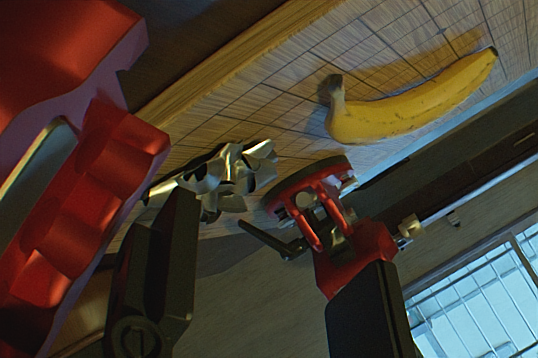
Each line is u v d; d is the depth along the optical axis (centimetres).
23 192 7.4
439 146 329.5
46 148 7.6
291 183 50.0
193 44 25.1
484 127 328.5
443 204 260.1
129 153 13.3
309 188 51.3
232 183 33.7
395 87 44.4
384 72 39.6
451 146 329.1
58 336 39.6
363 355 15.8
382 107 42.0
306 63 30.6
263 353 330.7
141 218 36.6
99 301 42.1
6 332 10.6
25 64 7.3
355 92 40.0
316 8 26.5
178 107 26.7
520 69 64.8
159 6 20.9
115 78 11.7
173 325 10.8
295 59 29.2
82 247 12.1
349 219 52.9
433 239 327.5
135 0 19.6
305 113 37.9
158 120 26.7
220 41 26.4
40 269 11.3
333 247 52.3
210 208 34.2
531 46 57.2
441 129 82.4
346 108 37.5
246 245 78.6
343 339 16.8
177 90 26.7
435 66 45.3
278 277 332.1
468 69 45.6
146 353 9.9
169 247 11.8
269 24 26.6
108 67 8.5
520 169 321.3
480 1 37.2
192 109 27.1
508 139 262.3
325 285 51.4
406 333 15.7
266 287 332.3
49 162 7.9
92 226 12.1
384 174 284.1
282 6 26.6
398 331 15.5
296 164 48.2
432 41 39.3
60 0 8.1
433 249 327.2
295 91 33.3
